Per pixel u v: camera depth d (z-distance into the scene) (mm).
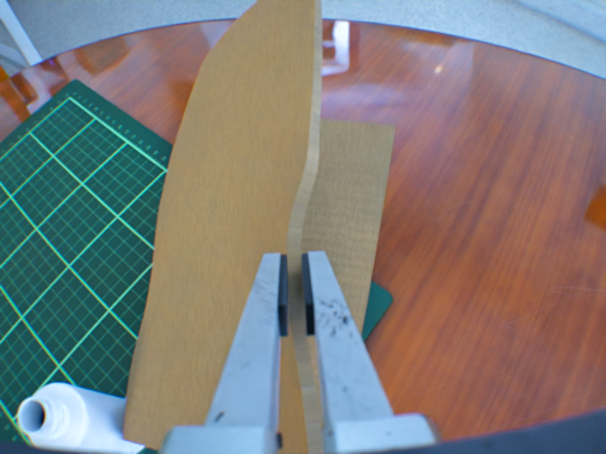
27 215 290
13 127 343
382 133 259
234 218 168
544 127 318
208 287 170
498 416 216
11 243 278
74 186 301
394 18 1574
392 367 234
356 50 366
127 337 243
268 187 153
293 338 110
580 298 247
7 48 1288
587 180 291
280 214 142
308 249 247
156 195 293
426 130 318
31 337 243
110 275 264
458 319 245
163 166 306
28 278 264
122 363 235
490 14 1593
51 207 292
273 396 65
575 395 218
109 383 229
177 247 192
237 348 73
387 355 237
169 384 164
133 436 161
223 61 210
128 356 238
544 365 228
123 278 263
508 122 320
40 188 302
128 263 268
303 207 125
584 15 1488
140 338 192
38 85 369
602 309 242
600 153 304
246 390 62
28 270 267
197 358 161
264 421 55
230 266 165
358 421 52
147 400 166
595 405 213
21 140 329
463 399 222
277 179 148
